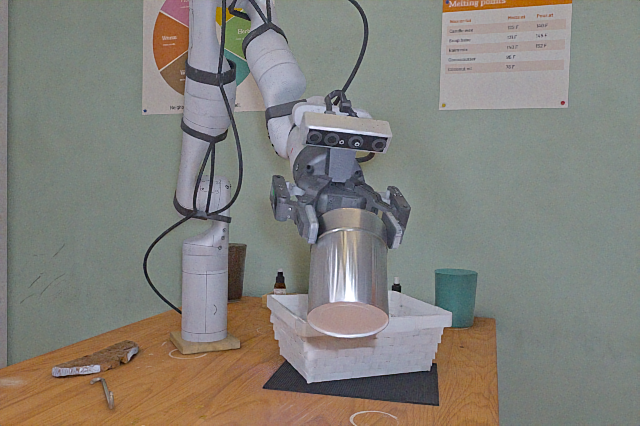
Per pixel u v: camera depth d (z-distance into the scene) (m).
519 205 1.392
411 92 1.469
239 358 1.011
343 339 0.859
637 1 1.294
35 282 1.898
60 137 1.845
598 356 1.344
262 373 0.931
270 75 0.771
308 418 0.748
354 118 0.542
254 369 0.951
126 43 1.751
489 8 1.400
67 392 0.820
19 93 1.896
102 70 1.783
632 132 1.306
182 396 0.817
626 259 1.318
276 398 0.819
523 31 1.376
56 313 1.873
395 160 1.488
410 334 0.900
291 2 1.570
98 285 1.813
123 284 1.781
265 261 1.619
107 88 1.779
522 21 1.376
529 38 1.372
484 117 1.412
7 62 1.909
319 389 0.851
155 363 0.969
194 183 1.038
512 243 1.400
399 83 1.479
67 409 0.757
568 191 1.354
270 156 1.604
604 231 1.332
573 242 1.354
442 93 1.443
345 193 0.540
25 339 1.920
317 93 1.553
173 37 1.695
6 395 0.801
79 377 0.886
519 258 1.395
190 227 1.696
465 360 1.033
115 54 1.765
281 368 0.949
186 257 1.059
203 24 0.867
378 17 1.492
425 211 1.467
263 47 0.785
